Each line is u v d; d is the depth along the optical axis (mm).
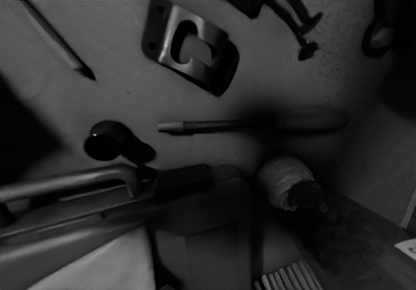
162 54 162
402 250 184
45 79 152
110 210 168
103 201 180
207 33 151
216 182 194
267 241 330
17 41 140
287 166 228
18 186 153
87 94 163
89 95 163
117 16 149
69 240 149
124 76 165
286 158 242
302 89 226
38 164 174
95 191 199
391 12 206
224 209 186
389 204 397
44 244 146
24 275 148
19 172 173
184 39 167
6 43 139
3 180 172
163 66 170
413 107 297
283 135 246
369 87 256
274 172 230
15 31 138
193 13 149
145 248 167
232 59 182
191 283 214
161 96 180
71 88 158
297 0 159
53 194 188
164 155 206
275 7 180
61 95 158
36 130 163
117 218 159
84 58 153
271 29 186
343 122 231
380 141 309
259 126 210
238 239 211
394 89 270
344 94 248
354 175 327
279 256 359
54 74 152
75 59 147
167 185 170
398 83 268
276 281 361
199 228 185
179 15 152
